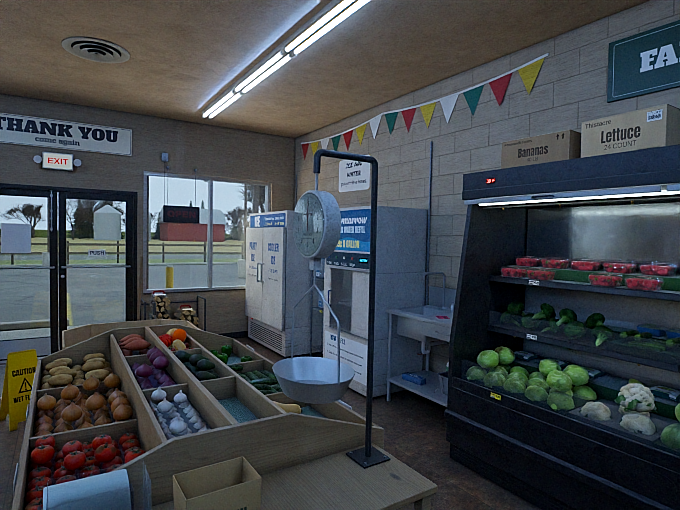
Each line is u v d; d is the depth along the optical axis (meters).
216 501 1.079
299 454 1.547
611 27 3.005
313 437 1.576
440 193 4.403
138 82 4.584
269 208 6.950
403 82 4.458
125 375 2.118
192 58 3.942
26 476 1.439
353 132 5.694
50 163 5.234
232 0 2.949
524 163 2.937
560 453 2.377
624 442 2.100
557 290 3.229
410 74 4.235
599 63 3.080
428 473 2.910
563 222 3.183
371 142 5.368
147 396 1.819
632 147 2.401
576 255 3.102
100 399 1.926
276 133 6.787
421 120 4.626
